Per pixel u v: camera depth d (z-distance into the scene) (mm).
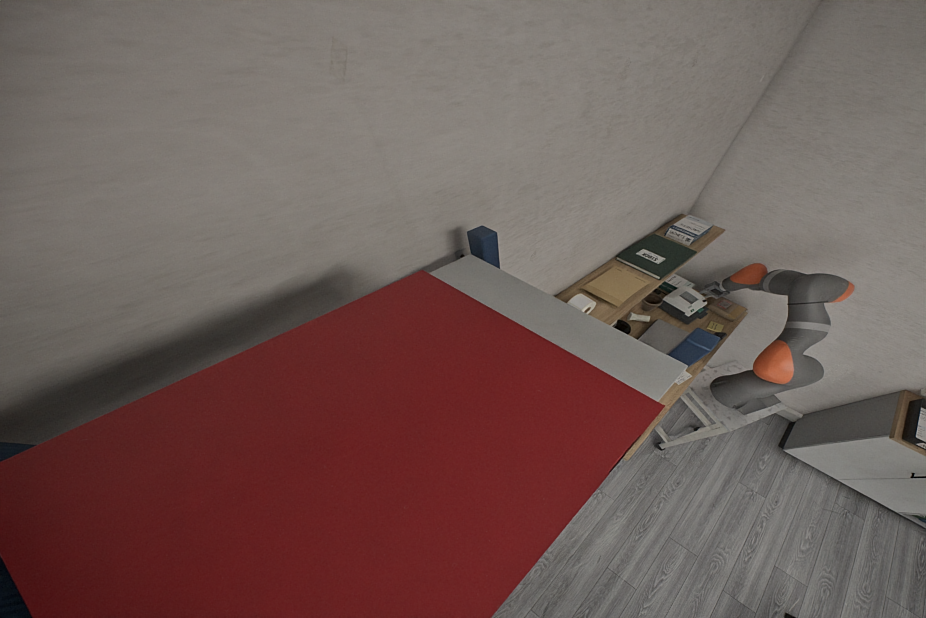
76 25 181
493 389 232
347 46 268
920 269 1243
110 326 289
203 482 179
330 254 391
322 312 444
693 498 1936
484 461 200
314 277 397
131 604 146
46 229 225
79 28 182
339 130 306
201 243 293
